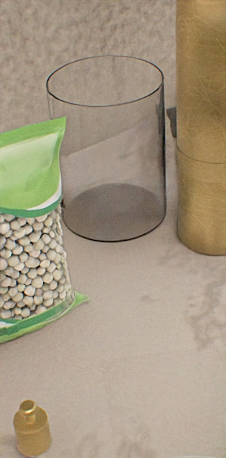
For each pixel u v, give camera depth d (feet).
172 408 1.369
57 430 1.344
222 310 1.571
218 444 1.299
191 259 1.714
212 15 1.385
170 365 1.454
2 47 1.867
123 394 1.403
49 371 1.461
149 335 1.524
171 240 1.776
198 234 1.692
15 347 1.520
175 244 1.763
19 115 1.990
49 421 1.362
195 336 1.514
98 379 1.437
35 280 1.479
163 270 1.688
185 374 1.433
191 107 1.517
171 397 1.390
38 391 1.421
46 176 1.364
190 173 1.608
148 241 1.778
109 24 2.012
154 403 1.381
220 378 1.420
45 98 2.010
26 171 1.346
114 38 2.042
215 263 1.697
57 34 1.937
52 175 1.379
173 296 1.615
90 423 1.353
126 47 2.079
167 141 2.155
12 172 1.340
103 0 1.966
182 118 1.557
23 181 1.341
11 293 1.457
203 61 1.442
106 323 1.560
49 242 1.456
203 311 1.572
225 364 1.448
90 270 1.704
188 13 1.411
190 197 1.649
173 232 1.801
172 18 2.120
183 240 1.745
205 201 1.630
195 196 1.637
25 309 1.499
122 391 1.409
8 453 1.310
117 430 1.336
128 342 1.512
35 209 1.375
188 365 1.452
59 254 1.495
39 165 1.356
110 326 1.552
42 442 1.288
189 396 1.389
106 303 1.610
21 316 1.510
